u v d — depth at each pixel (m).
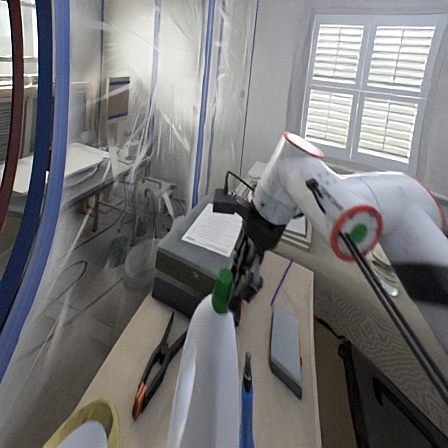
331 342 1.951
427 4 1.889
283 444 0.904
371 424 1.537
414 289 0.374
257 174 2.101
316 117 2.244
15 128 0.752
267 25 2.316
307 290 1.211
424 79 1.933
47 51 0.693
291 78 2.249
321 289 1.380
